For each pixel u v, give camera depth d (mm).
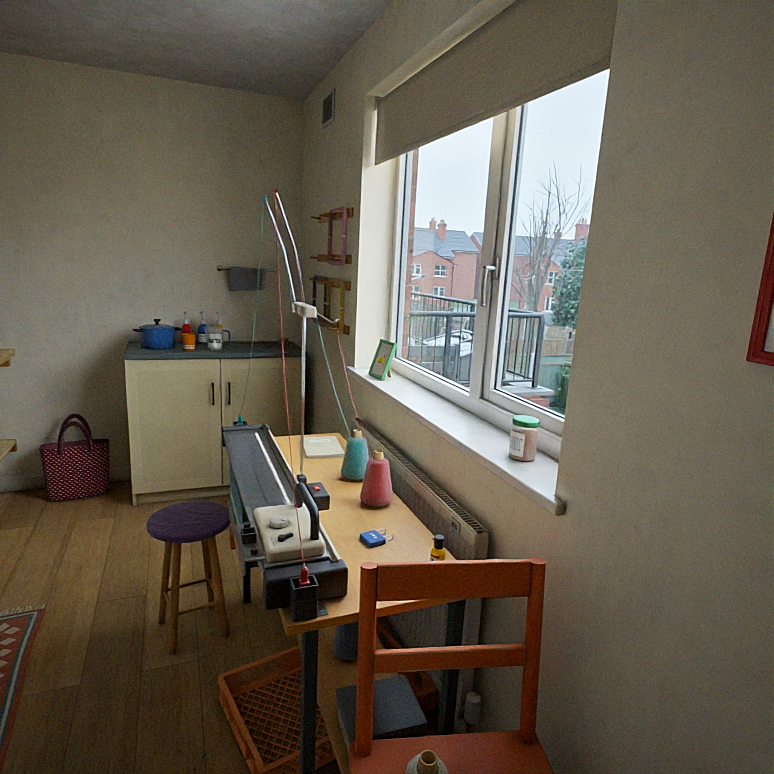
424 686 1840
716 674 882
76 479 3157
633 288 1013
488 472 1510
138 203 3159
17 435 3202
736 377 833
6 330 3063
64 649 1996
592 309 1114
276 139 3353
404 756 1129
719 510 867
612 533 1084
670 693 967
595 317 1107
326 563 1198
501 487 1452
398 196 2443
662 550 972
